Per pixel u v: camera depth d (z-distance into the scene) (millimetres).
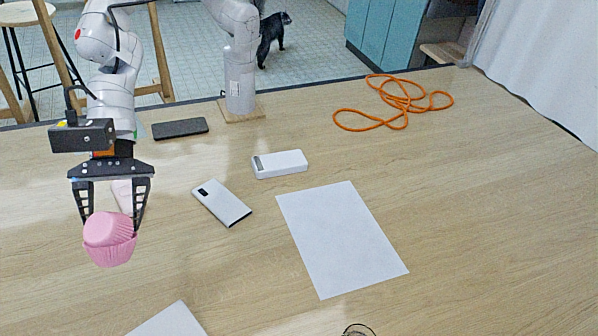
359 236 902
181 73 2940
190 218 899
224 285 779
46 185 937
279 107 1277
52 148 481
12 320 692
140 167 613
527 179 1109
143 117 1173
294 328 725
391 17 2806
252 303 756
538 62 1385
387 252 874
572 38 1251
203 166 1034
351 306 769
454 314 775
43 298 727
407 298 792
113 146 595
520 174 1124
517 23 1413
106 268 785
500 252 902
